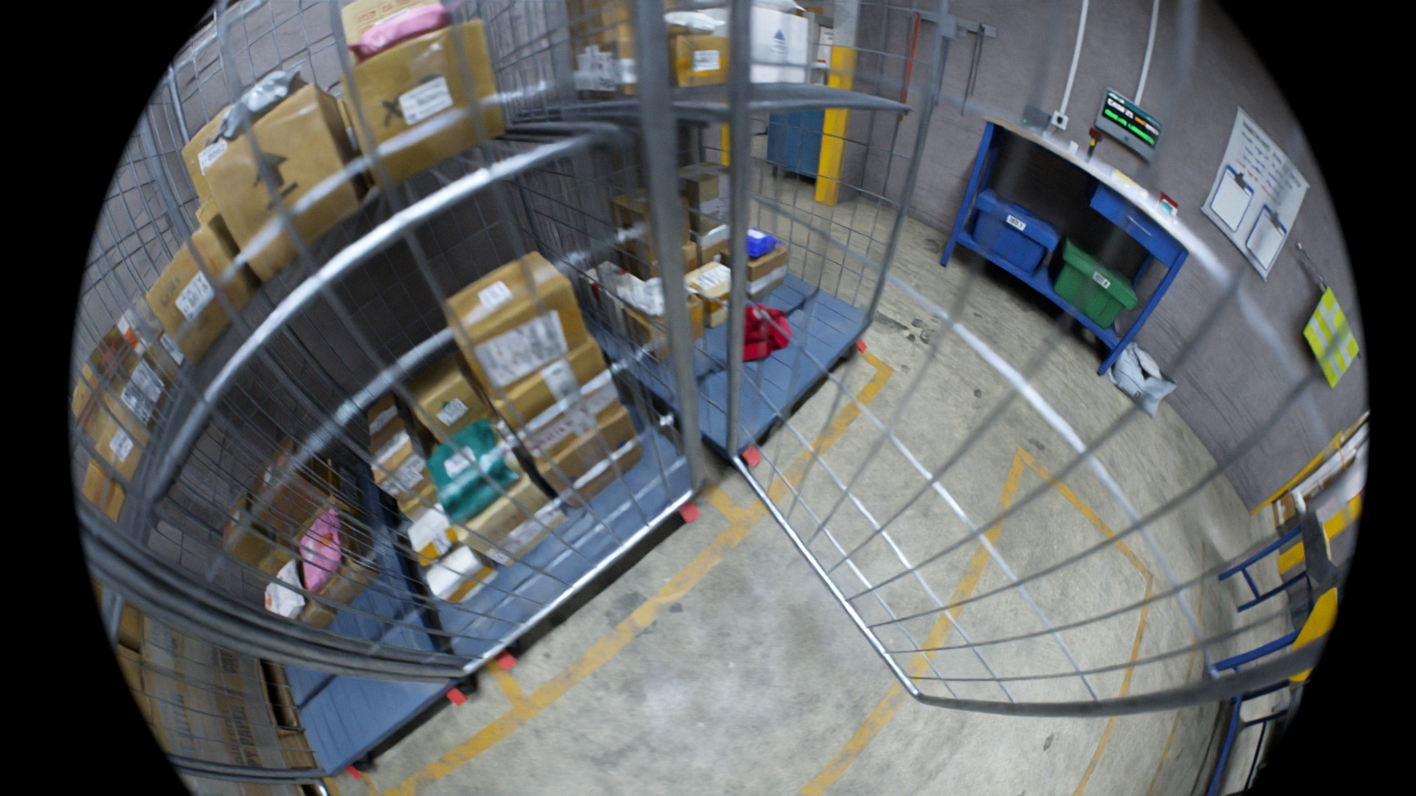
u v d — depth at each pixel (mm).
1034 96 89
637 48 175
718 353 1044
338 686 417
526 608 633
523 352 468
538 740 589
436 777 453
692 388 554
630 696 683
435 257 737
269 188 66
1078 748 405
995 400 1179
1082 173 1048
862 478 1015
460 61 110
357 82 150
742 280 453
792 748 602
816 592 832
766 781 553
